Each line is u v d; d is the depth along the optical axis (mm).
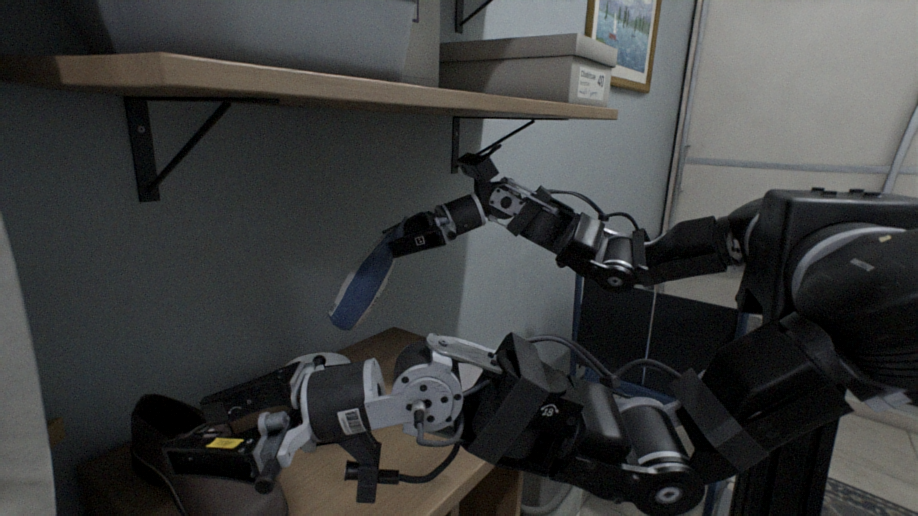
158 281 680
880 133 2246
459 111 681
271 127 772
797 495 561
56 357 607
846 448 2205
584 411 413
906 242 374
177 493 558
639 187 2371
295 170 820
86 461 636
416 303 1144
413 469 630
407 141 1022
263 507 519
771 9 2371
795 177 2432
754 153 2509
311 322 905
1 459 428
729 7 2459
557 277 1783
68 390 623
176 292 702
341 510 562
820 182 2382
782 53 2374
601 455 404
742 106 2501
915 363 354
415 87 536
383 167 980
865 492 1960
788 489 562
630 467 406
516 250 1494
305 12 469
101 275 625
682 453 424
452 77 990
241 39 431
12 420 424
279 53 462
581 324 1603
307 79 428
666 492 424
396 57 577
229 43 424
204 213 713
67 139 577
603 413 422
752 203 675
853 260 394
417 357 399
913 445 2289
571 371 1664
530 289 1621
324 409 387
